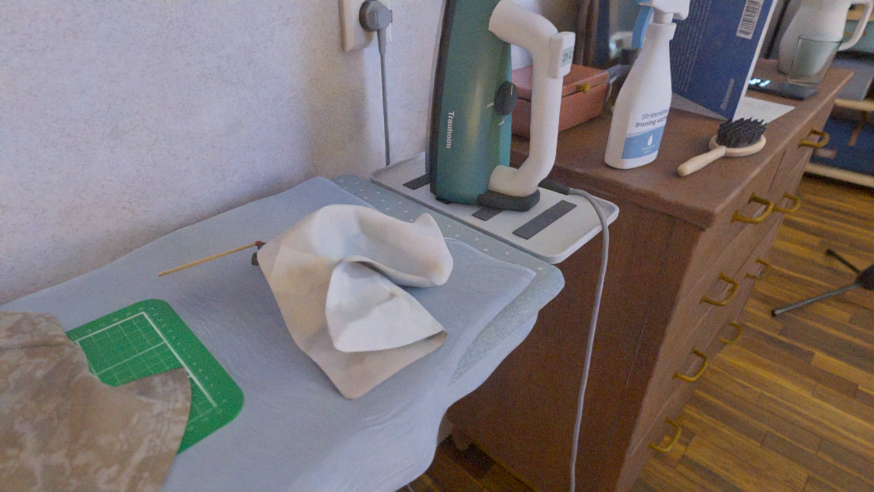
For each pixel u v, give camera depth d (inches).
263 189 26.85
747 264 46.97
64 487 12.10
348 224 18.07
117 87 20.27
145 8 19.98
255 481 12.40
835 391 59.50
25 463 12.59
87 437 12.91
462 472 50.45
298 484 12.36
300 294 16.73
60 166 19.85
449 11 22.09
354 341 14.73
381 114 31.01
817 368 62.45
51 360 14.93
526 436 42.97
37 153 19.18
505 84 22.80
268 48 24.21
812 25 43.28
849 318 70.23
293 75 25.69
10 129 18.35
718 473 50.63
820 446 53.37
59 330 15.96
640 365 31.72
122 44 19.86
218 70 22.88
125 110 20.76
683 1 25.28
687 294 30.48
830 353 64.61
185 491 12.21
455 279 19.27
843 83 43.71
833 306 72.32
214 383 14.84
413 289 18.75
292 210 23.72
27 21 17.63
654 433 42.77
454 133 23.50
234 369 15.44
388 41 28.78
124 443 12.84
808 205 97.33
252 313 17.60
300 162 27.94
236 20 22.66
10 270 19.94
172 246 20.81
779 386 60.02
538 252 21.21
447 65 22.64
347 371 14.99
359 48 27.58
